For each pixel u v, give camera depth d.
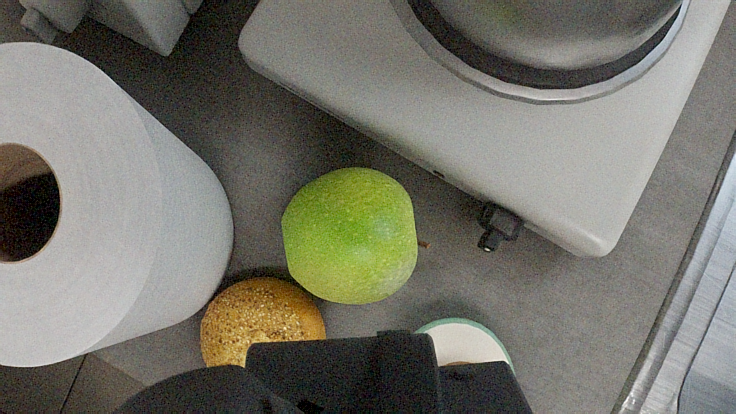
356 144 0.544
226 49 0.546
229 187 0.533
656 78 0.504
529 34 0.432
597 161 0.493
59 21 0.434
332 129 0.545
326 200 0.467
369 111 0.487
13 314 0.290
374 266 0.460
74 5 0.438
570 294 0.542
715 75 0.573
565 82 0.484
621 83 0.497
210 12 0.549
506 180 0.486
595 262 0.546
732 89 0.573
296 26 0.489
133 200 0.301
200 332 0.502
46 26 0.443
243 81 0.544
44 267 0.294
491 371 0.231
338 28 0.491
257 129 0.540
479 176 0.487
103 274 0.296
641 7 0.418
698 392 0.688
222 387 0.145
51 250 0.296
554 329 0.537
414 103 0.488
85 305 0.294
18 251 0.339
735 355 0.696
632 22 0.425
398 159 0.545
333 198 0.466
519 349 0.534
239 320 0.488
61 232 0.297
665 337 0.539
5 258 0.307
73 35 0.539
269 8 0.490
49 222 0.408
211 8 0.550
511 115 0.492
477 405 0.209
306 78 0.487
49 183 0.389
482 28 0.450
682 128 0.565
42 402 1.333
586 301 0.542
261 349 0.207
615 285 0.545
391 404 0.187
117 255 0.298
